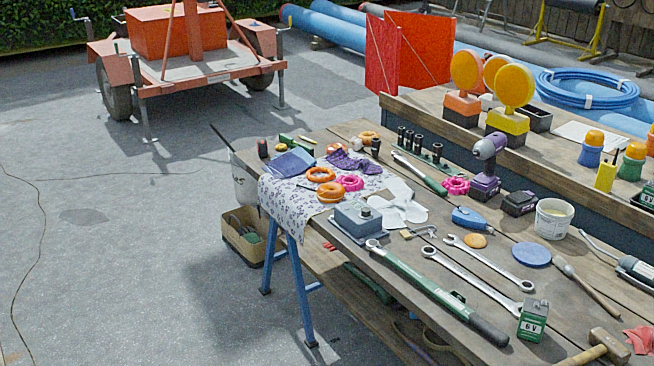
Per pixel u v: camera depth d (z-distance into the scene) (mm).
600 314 1541
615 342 1390
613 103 4034
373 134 2525
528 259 1743
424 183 2192
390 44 2898
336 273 2468
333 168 2297
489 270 1713
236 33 5451
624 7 5869
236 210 3215
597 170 2170
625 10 5978
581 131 2491
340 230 1894
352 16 6839
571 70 4624
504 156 2235
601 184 2007
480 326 1463
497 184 2091
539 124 2450
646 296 1606
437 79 3169
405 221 1952
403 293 1618
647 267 1636
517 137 2300
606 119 3967
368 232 1848
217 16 4907
